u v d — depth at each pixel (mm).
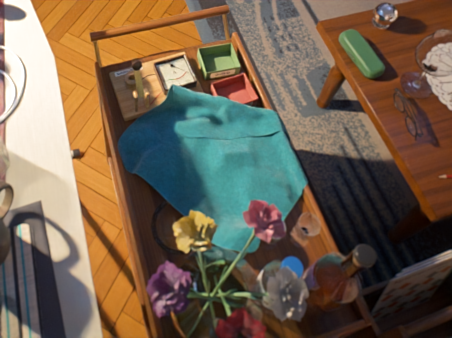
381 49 1494
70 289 736
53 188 830
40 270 750
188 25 2137
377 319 1388
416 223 1432
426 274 1273
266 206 716
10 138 883
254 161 1112
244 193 1067
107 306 1460
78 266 756
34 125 901
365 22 1559
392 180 1724
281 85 1953
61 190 828
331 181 1714
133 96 1135
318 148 1790
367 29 1542
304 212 1064
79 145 1774
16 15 1061
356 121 1864
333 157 1770
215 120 1184
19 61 983
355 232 1610
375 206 1665
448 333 1384
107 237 1581
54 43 2053
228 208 1061
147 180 1063
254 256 1005
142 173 1072
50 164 856
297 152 1777
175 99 1187
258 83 1233
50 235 783
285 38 2101
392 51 1491
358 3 2241
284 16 2178
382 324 1393
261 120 1172
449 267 1301
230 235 980
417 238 1604
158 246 1011
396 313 1411
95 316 715
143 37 2088
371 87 1408
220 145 1139
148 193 1078
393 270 1541
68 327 705
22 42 1017
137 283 1387
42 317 711
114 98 1224
